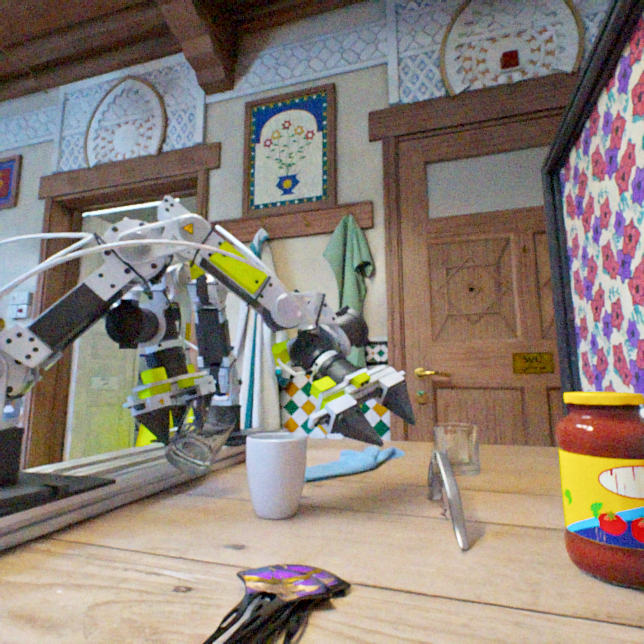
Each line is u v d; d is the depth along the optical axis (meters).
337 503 0.589
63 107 2.576
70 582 0.359
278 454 0.519
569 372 1.072
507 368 1.627
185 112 2.303
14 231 2.572
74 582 0.359
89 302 0.524
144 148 2.351
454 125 1.825
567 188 1.084
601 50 0.722
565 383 1.064
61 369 2.479
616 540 0.347
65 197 2.479
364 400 0.599
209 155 2.195
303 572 0.350
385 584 0.353
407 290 1.789
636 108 0.685
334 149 1.975
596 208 0.886
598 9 1.716
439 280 1.768
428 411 1.690
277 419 1.804
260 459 0.521
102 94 2.506
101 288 0.536
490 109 1.785
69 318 0.513
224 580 0.361
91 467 0.654
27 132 2.656
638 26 0.664
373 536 0.463
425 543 0.442
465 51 1.862
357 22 2.065
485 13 1.860
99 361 2.706
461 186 1.806
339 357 0.631
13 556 0.413
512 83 1.775
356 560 0.401
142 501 0.603
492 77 1.812
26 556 0.413
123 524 0.505
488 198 1.764
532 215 1.684
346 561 0.398
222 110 2.232
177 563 0.396
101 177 2.402
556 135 1.018
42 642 0.276
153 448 0.857
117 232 0.554
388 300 1.789
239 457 0.901
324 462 0.891
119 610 0.314
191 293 0.906
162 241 0.447
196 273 0.775
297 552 0.420
